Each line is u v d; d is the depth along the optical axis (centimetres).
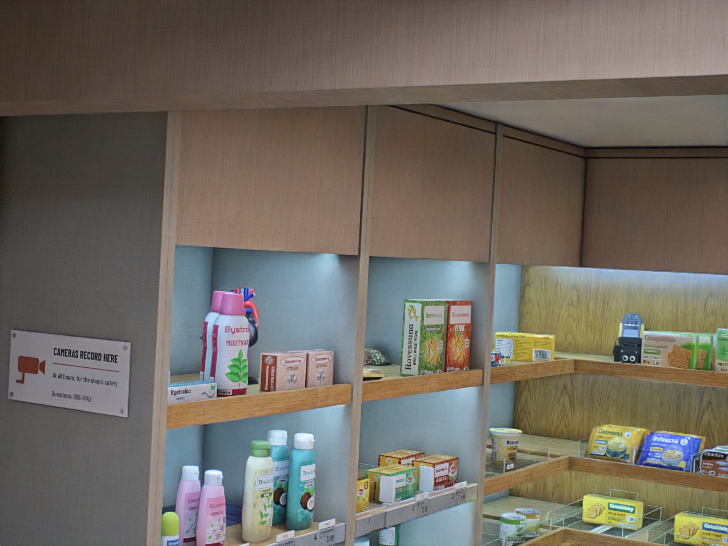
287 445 265.5
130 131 206.3
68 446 213.3
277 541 235.5
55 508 214.8
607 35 122.9
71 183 213.8
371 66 138.3
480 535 313.2
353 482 258.3
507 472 329.3
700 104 260.9
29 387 218.2
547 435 410.8
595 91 131.7
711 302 381.2
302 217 237.5
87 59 162.9
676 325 387.2
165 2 155.4
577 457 362.5
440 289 317.4
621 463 355.1
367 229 257.7
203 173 211.1
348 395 255.5
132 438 205.0
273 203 229.1
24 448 219.4
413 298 321.8
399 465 295.0
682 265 345.9
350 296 257.1
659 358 355.2
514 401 417.7
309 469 252.7
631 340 371.0
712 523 350.2
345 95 145.5
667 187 348.6
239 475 272.6
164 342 204.1
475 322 311.7
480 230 304.6
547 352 354.7
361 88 139.1
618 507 372.4
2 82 172.0
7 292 222.4
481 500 312.6
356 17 139.5
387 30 137.2
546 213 339.5
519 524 344.8
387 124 263.2
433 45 133.9
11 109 180.3
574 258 359.0
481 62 130.6
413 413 321.3
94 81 162.1
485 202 306.2
